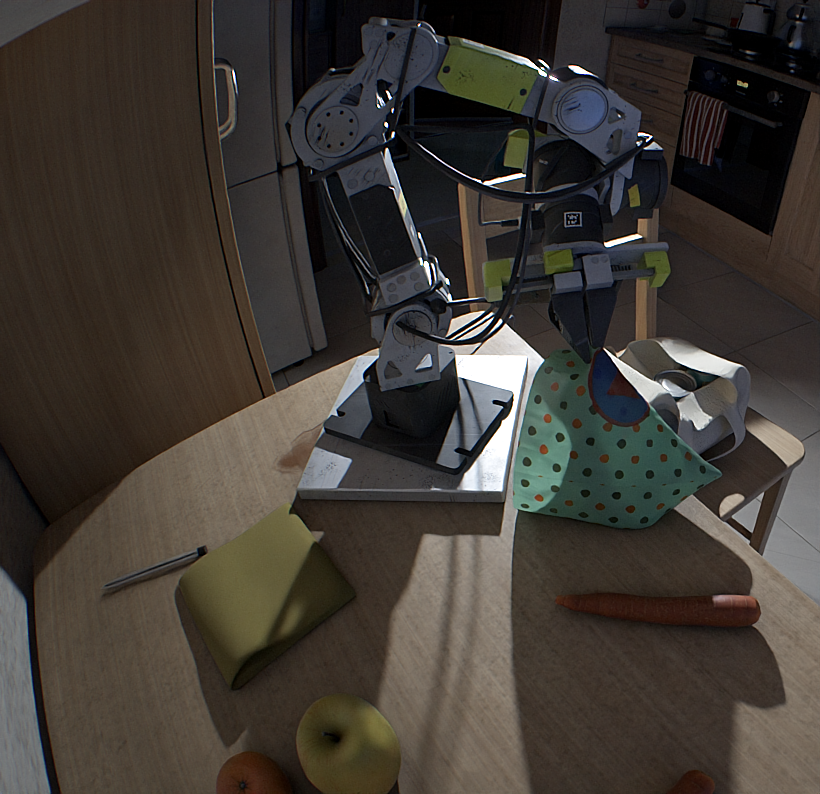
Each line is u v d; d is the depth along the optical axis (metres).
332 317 1.799
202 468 0.473
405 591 0.468
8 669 0.221
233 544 0.431
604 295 0.492
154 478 0.443
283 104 1.028
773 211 2.181
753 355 2.156
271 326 1.416
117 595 0.352
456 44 0.329
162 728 0.307
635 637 0.502
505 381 0.648
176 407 0.518
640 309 1.202
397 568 0.480
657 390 0.887
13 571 0.281
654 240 1.110
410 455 0.535
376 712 0.349
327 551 0.468
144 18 0.219
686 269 2.492
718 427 1.042
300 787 0.333
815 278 2.239
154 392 0.479
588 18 2.115
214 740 0.324
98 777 0.250
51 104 0.180
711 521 0.606
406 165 2.833
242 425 0.526
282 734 0.353
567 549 0.543
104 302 0.364
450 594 0.480
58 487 0.392
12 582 0.273
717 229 2.434
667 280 2.394
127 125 0.280
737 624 0.517
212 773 0.307
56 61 0.156
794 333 2.324
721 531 0.601
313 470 0.500
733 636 0.526
